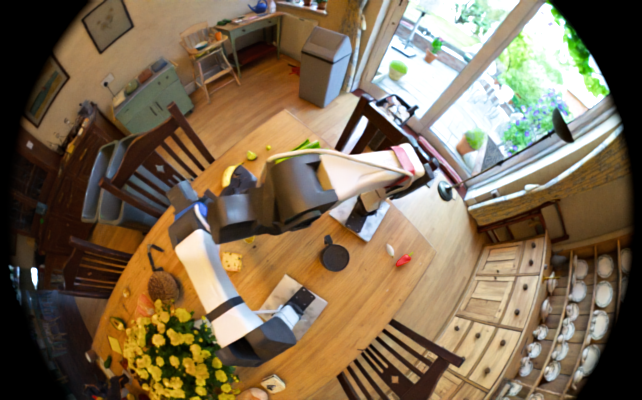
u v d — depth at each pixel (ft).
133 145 1.171
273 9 3.744
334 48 3.587
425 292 4.866
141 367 0.560
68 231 1.960
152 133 1.307
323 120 5.730
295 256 2.228
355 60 4.606
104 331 1.226
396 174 0.818
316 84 4.905
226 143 5.076
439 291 4.934
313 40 3.583
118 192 1.261
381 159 0.799
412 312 4.669
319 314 2.048
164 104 3.750
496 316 3.005
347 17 3.240
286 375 1.818
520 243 3.677
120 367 1.086
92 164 2.382
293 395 1.732
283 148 2.540
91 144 2.017
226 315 0.659
